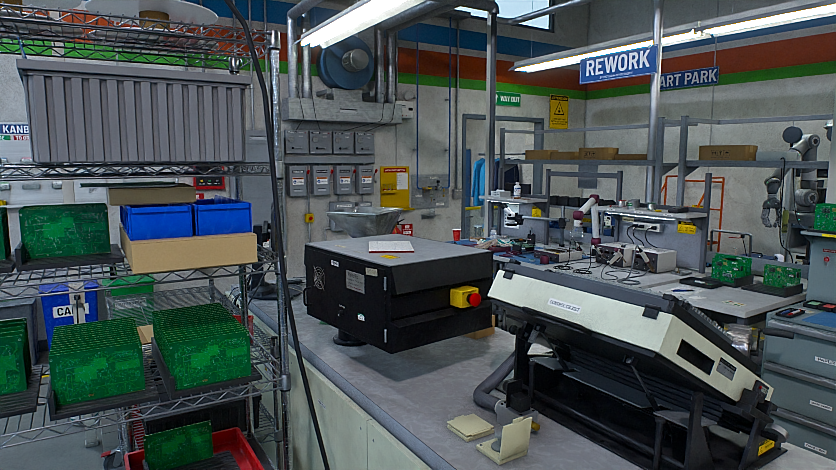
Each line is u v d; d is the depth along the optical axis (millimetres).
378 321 1548
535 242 4874
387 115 5852
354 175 5989
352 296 1650
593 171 4390
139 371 1348
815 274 2707
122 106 1184
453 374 1745
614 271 3604
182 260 1274
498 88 6915
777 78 5604
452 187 6712
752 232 5946
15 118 4313
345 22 4341
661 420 1160
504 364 1591
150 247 1233
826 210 2544
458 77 6534
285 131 5474
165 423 1858
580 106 7745
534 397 1560
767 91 5701
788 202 4964
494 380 1575
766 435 1191
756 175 5866
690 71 6406
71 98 1127
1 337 1305
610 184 7535
